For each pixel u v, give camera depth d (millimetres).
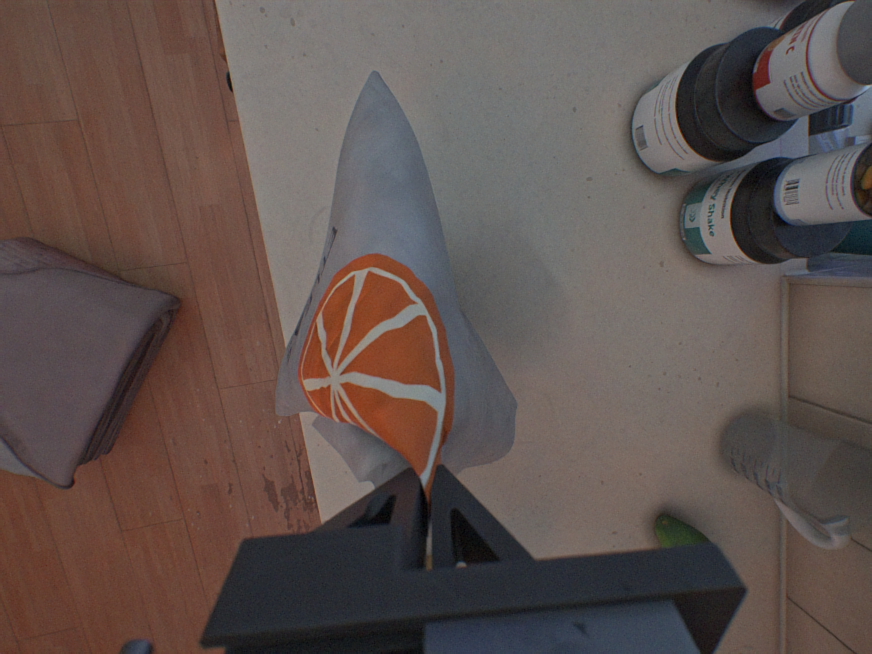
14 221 1142
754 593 564
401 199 202
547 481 489
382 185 206
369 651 66
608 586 63
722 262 446
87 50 1110
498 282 444
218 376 1285
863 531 452
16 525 1259
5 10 1070
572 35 418
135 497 1301
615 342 476
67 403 1004
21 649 1316
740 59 331
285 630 61
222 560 1374
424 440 120
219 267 1240
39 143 1124
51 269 1004
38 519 1266
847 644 491
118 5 1105
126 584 1337
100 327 1002
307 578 68
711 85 334
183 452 1303
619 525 514
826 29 280
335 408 157
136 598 1349
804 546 527
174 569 1354
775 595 570
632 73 433
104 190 1164
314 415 435
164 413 1277
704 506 530
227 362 1284
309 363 184
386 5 388
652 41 431
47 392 992
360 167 223
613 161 444
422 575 67
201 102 1169
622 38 426
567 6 413
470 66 407
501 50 410
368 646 67
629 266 465
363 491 456
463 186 423
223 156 1197
